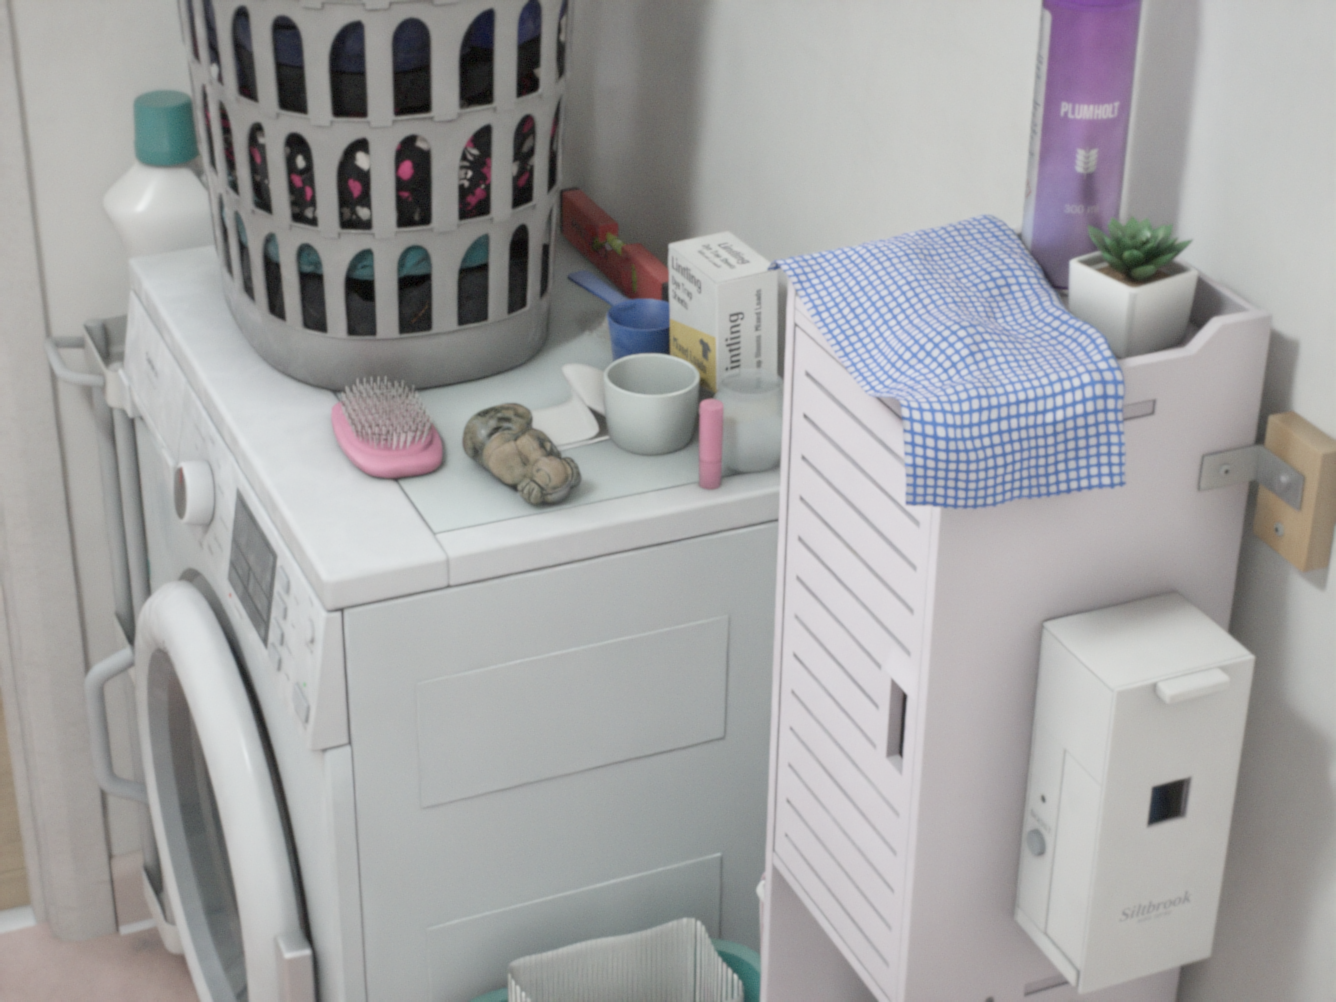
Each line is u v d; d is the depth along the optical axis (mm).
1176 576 1431
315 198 1895
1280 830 1495
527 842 1905
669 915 1996
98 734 2288
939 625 1375
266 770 1960
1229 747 1399
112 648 2582
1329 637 1413
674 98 2145
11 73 2255
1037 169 1439
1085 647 1380
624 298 2035
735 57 2013
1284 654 1457
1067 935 1444
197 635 2030
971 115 1679
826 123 1883
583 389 1908
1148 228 1388
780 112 1954
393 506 1815
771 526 1861
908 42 1742
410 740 1817
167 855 2309
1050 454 1323
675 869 1976
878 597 1431
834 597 1487
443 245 1915
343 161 1869
